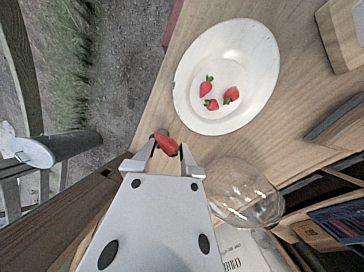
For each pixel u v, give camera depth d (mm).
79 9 834
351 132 158
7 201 1135
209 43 151
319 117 185
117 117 1200
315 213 823
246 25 139
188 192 60
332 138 168
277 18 146
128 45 902
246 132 210
